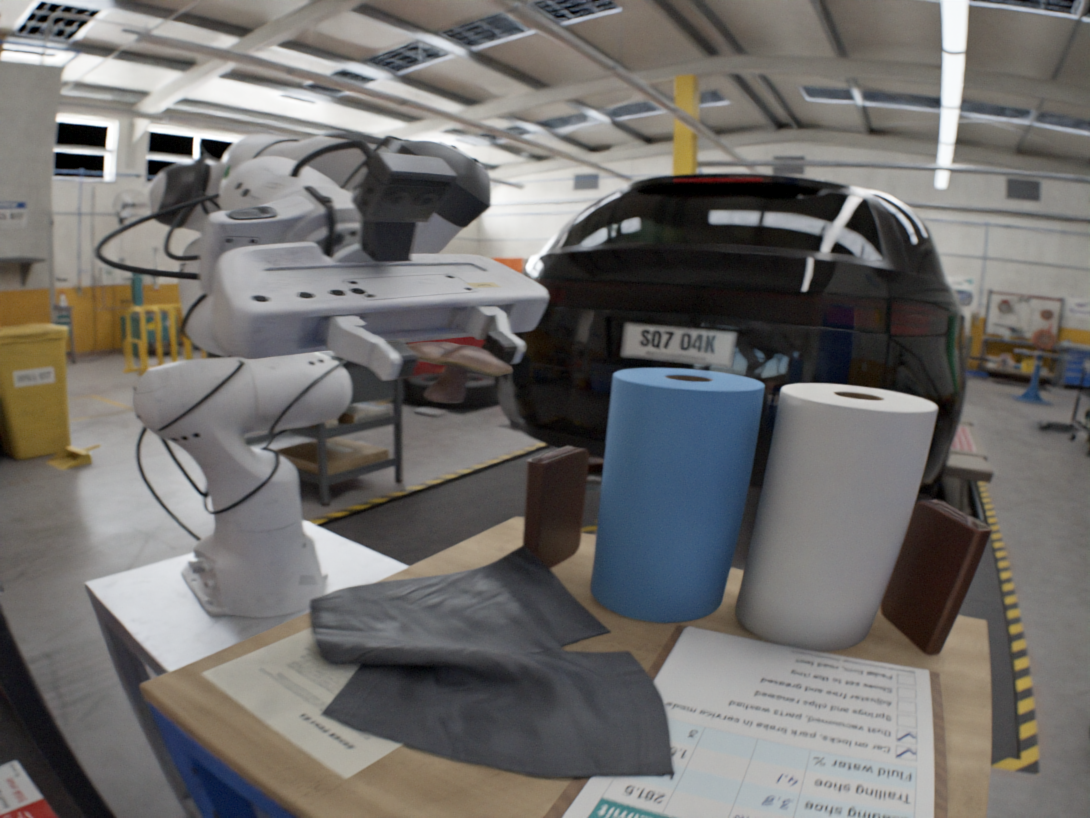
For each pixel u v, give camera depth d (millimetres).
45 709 443
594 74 7968
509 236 13906
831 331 1764
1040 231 8285
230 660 447
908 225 1883
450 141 11384
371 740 369
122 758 1082
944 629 455
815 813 292
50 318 3487
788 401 478
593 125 10586
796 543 474
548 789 330
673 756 356
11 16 4122
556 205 13098
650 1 5406
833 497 449
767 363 1858
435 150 461
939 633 456
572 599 581
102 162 7379
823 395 474
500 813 308
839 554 456
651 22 6168
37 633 1510
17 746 601
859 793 305
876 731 365
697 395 479
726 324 1908
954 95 4410
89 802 474
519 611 556
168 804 973
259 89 7664
